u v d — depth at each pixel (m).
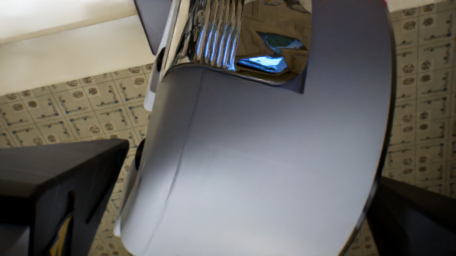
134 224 0.092
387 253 0.087
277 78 0.082
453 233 0.066
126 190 0.140
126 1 0.241
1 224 0.057
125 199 0.138
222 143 0.081
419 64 1.395
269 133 0.082
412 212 0.078
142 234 0.091
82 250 0.082
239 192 0.084
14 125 1.526
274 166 0.083
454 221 0.069
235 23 0.084
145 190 0.086
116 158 0.106
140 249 0.097
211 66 0.081
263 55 0.083
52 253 0.065
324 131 0.084
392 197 0.086
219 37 0.082
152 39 0.248
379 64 0.088
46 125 1.527
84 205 0.080
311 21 0.088
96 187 0.090
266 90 0.083
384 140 0.085
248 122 0.082
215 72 0.082
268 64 0.083
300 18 0.088
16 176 0.063
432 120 1.519
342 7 0.094
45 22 0.248
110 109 1.491
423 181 1.680
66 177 0.069
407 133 1.551
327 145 0.084
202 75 0.081
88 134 1.551
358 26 0.092
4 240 0.054
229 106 0.081
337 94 0.085
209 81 0.081
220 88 0.081
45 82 0.295
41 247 0.061
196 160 0.082
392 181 0.100
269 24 0.085
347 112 0.085
